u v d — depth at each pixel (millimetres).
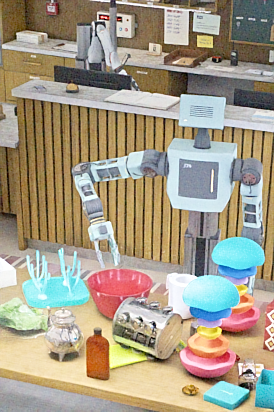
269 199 6139
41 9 8524
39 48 8261
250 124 5902
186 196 4497
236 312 4201
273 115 5988
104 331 4240
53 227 6724
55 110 6324
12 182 7102
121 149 6297
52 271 6607
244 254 4056
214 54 8209
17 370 3921
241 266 4056
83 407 5136
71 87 6283
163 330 3914
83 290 4547
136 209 6456
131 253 6618
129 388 3834
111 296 4209
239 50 8128
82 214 6606
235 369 3997
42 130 6419
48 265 6689
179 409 3743
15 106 6831
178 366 4000
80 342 3982
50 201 6639
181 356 3899
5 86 8485
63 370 3935
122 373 3933
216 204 4502
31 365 3960
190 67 7906
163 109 6049
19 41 8450
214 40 8158
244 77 7770
